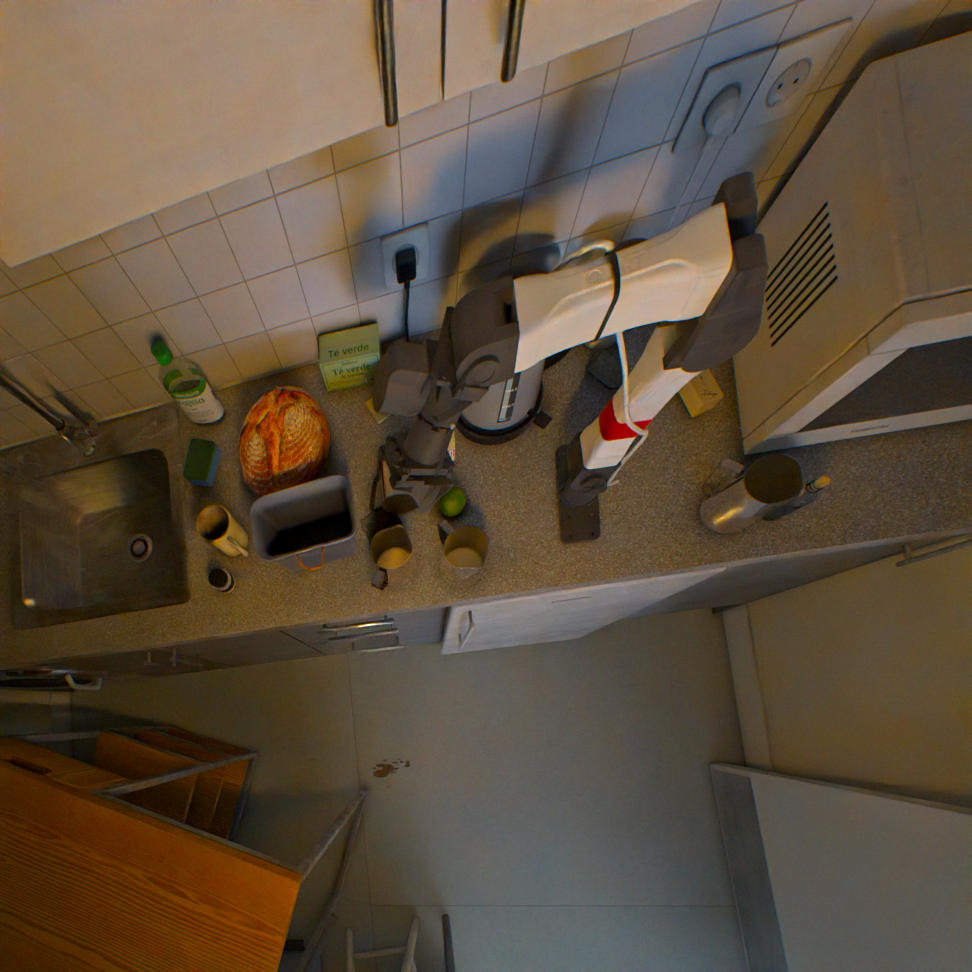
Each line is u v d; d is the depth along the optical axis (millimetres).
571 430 808
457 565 841
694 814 1514
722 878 1487
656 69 537
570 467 695
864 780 1093
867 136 510
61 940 911
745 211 359
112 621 1009
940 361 547
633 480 781
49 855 928
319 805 1810
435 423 522
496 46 323
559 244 735
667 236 370
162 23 298
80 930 902
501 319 415
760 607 1366
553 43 324
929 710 936
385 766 1757
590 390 804
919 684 949
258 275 739
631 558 776
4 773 964
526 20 312
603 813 1576
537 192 656
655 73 541
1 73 313
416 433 546
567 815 1602
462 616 991
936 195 482
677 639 1551
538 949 1602
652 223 715
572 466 689
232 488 957
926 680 935
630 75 540
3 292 728
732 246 353
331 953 1770
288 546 917
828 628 1147
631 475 782
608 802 1575
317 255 716
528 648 1660
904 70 494
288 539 917
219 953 831
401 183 629
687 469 763
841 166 541
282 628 941
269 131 357
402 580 833
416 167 612
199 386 864
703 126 589
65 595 1186
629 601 1000
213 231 668
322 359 844
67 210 398
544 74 533
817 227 577
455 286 791
